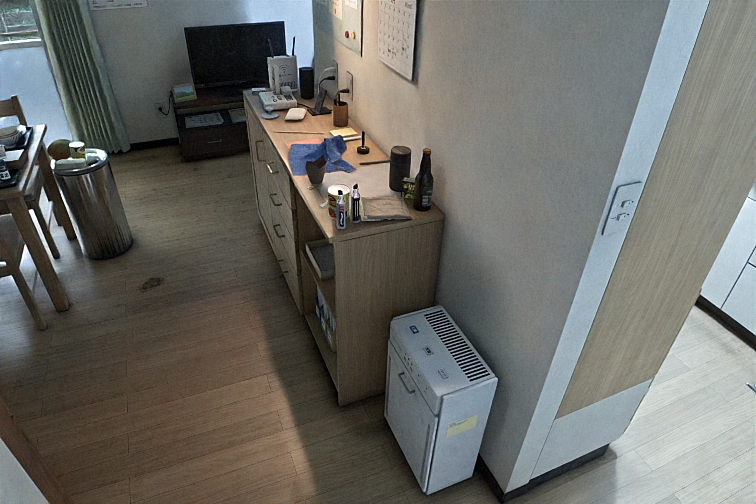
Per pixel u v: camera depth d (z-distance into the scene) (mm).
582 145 1110
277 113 2522
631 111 968
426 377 1570
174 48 3938
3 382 2201
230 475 1896
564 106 1136
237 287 2812
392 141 2101
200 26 3731
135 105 4057
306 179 1968
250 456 1966
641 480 1921
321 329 2432
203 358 2375
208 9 3880
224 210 3482
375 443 2035
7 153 2341
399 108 1969
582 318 1316
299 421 2109
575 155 1137
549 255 1300
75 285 2775
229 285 2823
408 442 1870
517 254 1433
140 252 3051
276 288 2816
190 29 3700
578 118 1104
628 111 974
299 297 2451
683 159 1108
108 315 2589
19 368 2272
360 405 2187
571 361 1428
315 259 2210
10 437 1240
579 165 1132
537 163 1268
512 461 1704
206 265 2967
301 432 2065
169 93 4113
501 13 1270
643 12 893
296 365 2362
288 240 2391
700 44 927
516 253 1436
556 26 1104
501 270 1529
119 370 2293
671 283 1415
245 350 2427
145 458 1937
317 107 2559
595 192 1104
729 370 2400
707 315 2732
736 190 1280
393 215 1725
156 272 2897
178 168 3989
